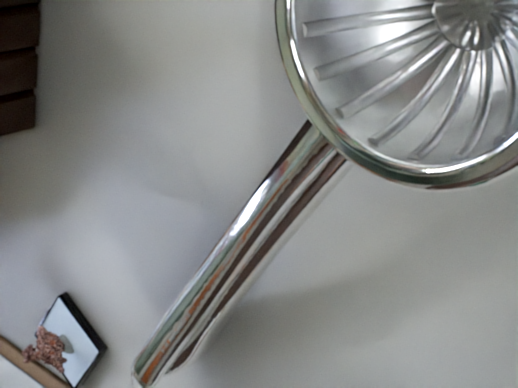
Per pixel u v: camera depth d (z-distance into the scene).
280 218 0.274
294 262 0.314
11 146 0.401
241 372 0.344
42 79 0.376
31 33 0.364
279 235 0.279
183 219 0.343
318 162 0.238
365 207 0.290
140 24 0.333
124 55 0.342
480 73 0.230
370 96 0.236
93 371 0.403
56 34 0.363
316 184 0.261
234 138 0.317
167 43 0.326
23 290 0.422
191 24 0.317
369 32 0.241
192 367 0.361
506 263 0.263
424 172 0.216
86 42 0.353
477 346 0.276
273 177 0.248
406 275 0.286
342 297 0.304
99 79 0.354
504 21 0.228
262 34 0.299
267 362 0.334
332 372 0.315
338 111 0.232
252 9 0.299
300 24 0.232
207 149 0.327
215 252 0.276
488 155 0.205
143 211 0.356
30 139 0.391
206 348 0.339
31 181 0.398
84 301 0.395
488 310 0.271
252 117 0.310
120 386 0.393
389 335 0.296
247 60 0.305
